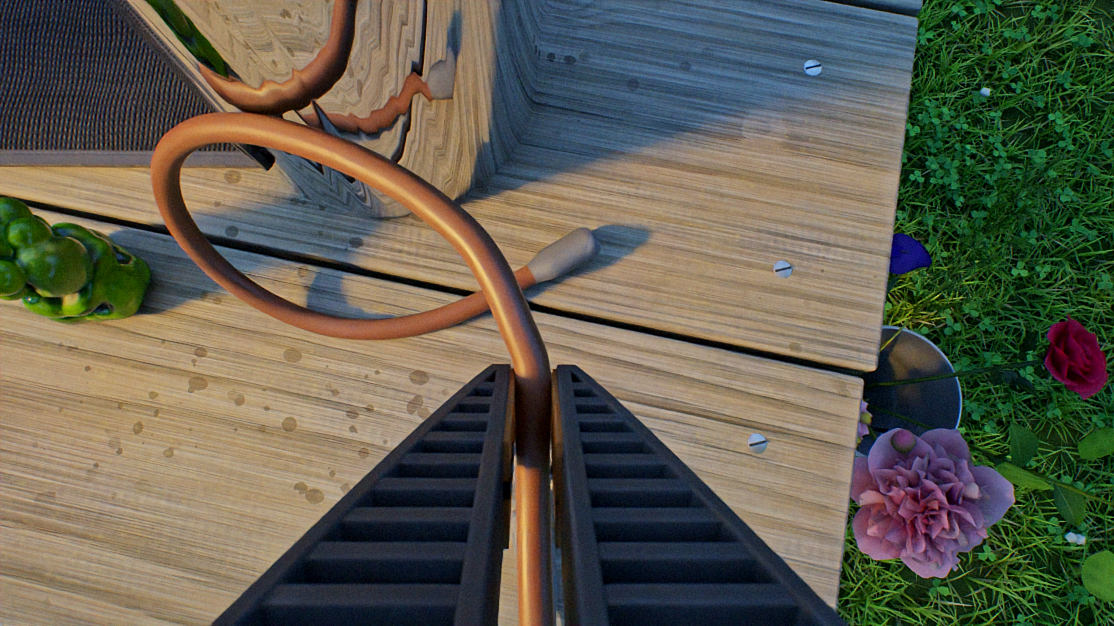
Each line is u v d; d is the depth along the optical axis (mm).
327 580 82
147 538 236
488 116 208
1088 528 957
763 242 255
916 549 595
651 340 249
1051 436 985
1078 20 1101
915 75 1091
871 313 250
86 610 231
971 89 1087
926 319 1007
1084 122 1076
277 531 236
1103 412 981
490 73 186
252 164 257
